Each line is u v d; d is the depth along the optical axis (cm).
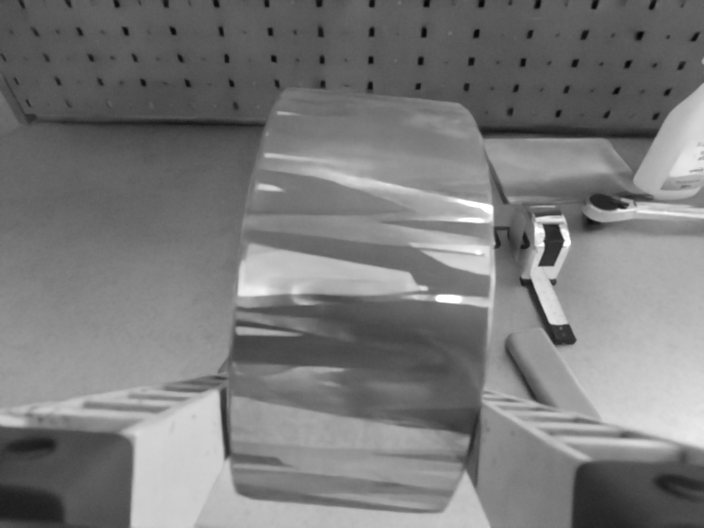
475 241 8.1
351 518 31.2
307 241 8.0
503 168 64.0
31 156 70.2
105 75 71.4
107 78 71.7
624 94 66.1
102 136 74.8
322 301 7.9
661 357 40.5
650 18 58.7
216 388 8.2
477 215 8.3
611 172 62.2
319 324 7.8
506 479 6.7
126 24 65.4
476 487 8.1
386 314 7.9
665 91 65.3
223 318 44.9
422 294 7.9
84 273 50.2
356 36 63.8
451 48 63.8
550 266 45.7
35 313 45.9
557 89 66.5
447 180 8.6
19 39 68.4
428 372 7.9
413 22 61.8
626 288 46.9
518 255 48.3
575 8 58.8
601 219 52.5
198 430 7.0
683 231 53.6
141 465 5.0
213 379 9.3
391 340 7.9
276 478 9.0
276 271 7.9
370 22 62.3
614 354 40.9
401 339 7.9
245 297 7.9
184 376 40.0
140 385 39.4
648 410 36.7
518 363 39.4
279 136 9.0
